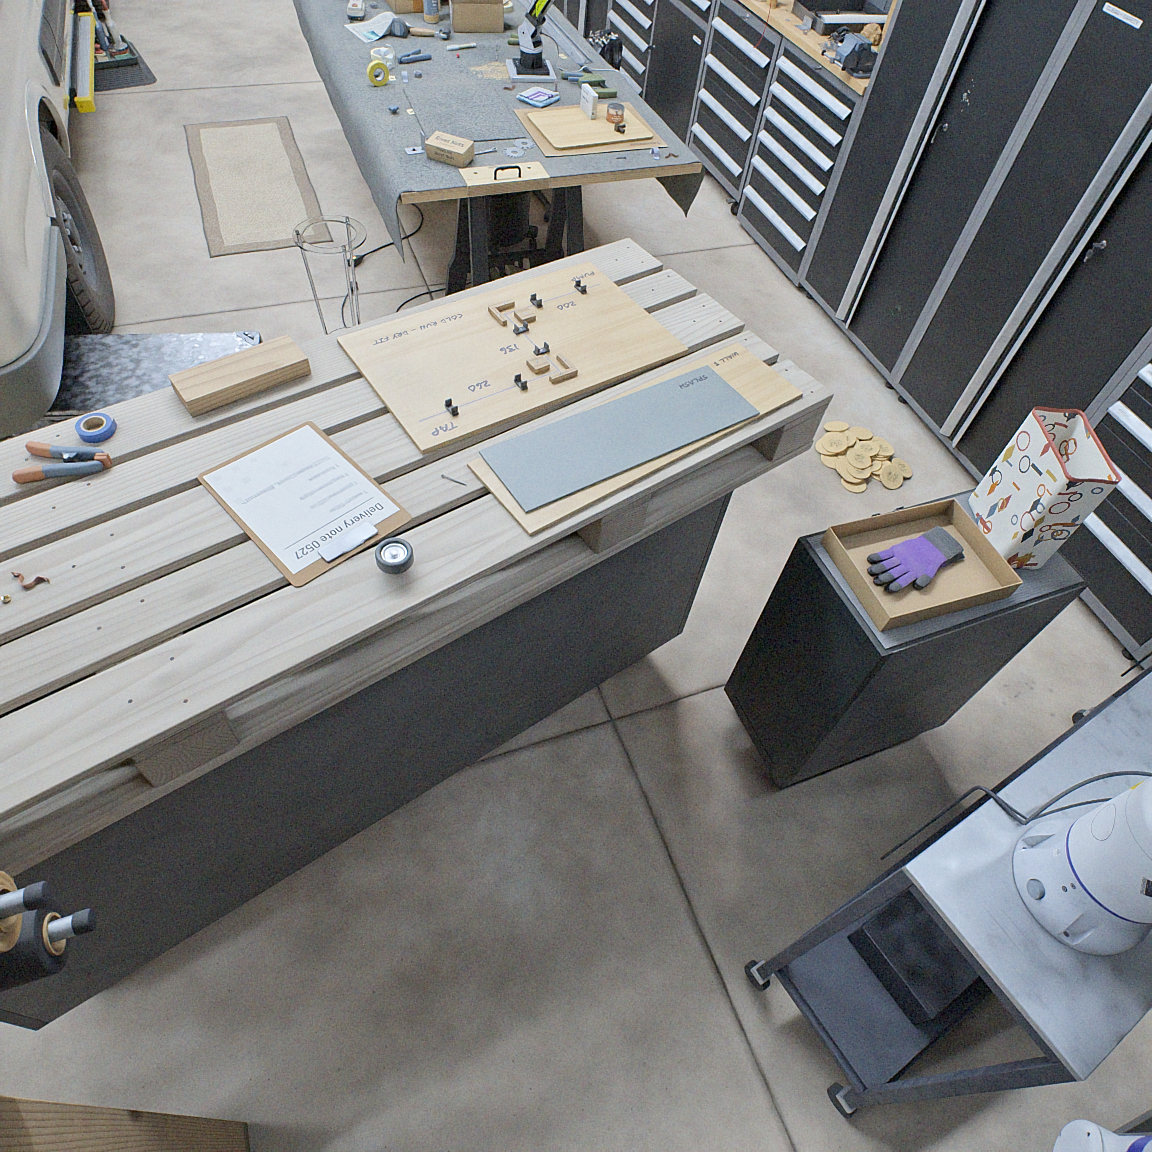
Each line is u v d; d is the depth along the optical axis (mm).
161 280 3492
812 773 2132
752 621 2619
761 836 2172
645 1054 1828
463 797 2168
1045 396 2680
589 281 1780
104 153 4132
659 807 2198
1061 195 2457
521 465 1399
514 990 1886
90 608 1162
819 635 1752
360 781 1719
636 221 4158
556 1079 1782
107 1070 1718
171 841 1414
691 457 1471
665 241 4058
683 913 2029
